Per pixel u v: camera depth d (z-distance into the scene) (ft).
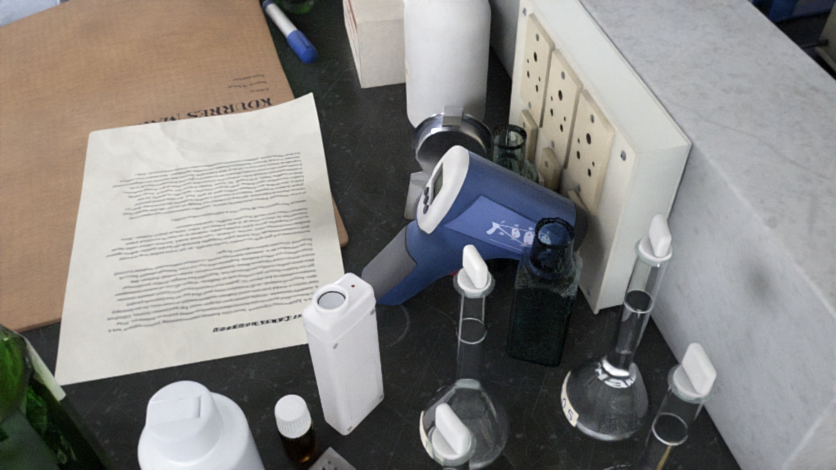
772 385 1.385
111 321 1.845
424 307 1.866
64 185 2.174
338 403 1.530
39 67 2.482
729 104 1.554
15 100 2.429
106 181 2.180
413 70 2.182
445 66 2.113
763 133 1.489
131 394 1.713
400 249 1.732
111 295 1.893
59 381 1.738
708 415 1.646
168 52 2.528
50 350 1.801
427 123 2.025
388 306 1.871
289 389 1.713
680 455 1.583
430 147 2.029
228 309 1.869
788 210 1.341
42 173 2.204
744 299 1.419
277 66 2.566
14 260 1.982
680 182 1.565
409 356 1.768
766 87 1.592
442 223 1.613
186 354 1.783
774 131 1.492
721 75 1.625
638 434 1.619
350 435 1.631
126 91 2.440
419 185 2.166
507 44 2.474
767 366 1.389
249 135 2.307
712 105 1.553
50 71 2.472
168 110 2.384
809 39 2.645
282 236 2.019
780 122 1.511
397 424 1.647
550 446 1.604
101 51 2.507
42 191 2.158
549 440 1.613
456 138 1.995
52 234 2.042
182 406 1.059
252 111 2.380
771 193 1.372
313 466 1.544
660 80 1.617
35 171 2.211
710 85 1.601
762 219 1.328
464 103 2.221
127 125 2.338
